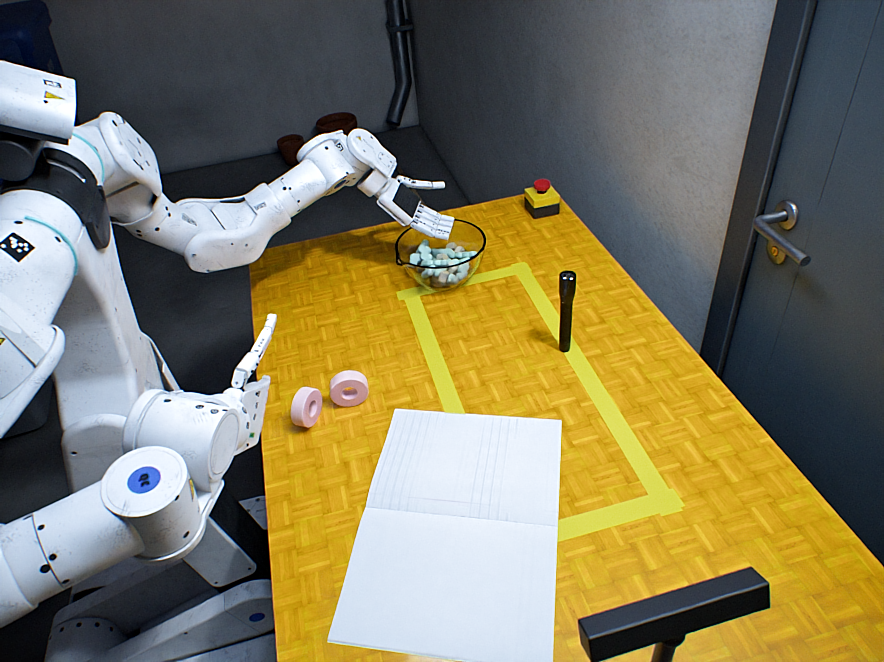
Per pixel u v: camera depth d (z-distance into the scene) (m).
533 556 0.948
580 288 1.434
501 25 2.274
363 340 1.367
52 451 2.288
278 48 3.690
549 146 2.098
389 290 1.493
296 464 1.131
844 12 0.919
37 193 0.742
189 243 1.185
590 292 1.420
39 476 2.206
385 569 0.959
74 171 0.827
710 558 0.931
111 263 0.890
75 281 0.792
